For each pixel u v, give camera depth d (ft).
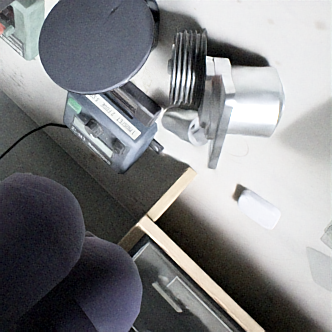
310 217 1.519
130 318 0.232
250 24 1.179
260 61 1.234
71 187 2.784
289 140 1.352
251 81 1.138
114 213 2.749
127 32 1.329
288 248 1.728
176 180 1.816
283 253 1.775
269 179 1.538
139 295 0.237
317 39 1.077
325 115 1.203
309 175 1.391
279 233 1.705
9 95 2.868
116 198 2.685
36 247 0.186
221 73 1.136
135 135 1.754
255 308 2.277
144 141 1.765
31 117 2.840
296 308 1.984
